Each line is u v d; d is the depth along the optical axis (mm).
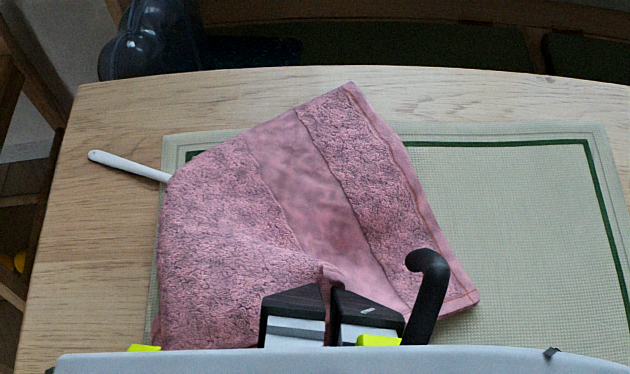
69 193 374
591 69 668
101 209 365
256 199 327
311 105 337
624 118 331
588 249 309
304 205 322
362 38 731
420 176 338
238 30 767
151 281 344
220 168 329
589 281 303
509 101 346
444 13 771
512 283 310
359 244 321
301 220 323
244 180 329
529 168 329
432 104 353
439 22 766
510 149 335
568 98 341
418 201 316
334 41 735
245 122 369
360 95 329
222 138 367
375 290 314
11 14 884
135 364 57
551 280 307
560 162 327
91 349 338
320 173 322
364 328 209
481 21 755
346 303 225
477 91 351
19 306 994
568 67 673
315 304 217
